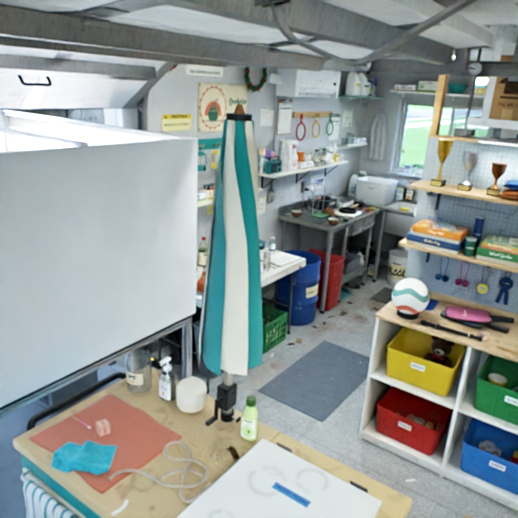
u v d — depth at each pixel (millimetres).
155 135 2633
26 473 1642
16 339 1923
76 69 2327
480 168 2775
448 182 2894
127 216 2238
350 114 5673
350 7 1105
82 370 2255
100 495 1484
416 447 2982
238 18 891
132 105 3044
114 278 2261
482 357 3016
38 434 1715
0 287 1818
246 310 1612
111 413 1845
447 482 2855
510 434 2971
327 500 1482
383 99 5840
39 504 1573
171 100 3385
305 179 5173
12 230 1805
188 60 2225
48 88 2452
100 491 1497
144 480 1549
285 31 816
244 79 3971
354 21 1173
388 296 5384
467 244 2699
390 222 5499
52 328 2048
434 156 2904
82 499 1490
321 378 3788
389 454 3047
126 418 1823
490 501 2739
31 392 2044
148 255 2406
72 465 1563
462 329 2729
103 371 3307
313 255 4707
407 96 5672
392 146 5913
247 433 1729
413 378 2883
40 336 2009
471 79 5248
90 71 2388
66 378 2190
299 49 1769
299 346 4245
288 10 957
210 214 4022
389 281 5724
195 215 2622
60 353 2111
